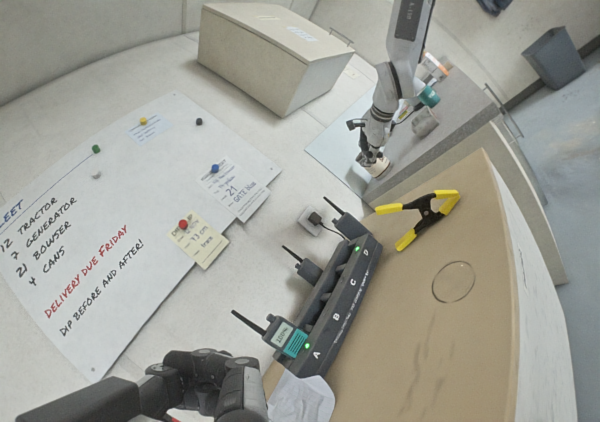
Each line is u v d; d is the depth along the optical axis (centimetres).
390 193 73.6
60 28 37.1
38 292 28.5
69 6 34.3
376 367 22.7
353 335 31.9
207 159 61.1
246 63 71.0
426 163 56.5
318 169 81.3
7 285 26.0
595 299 31.1
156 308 41.0
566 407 15.5
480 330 14.4
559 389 15.3
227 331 47.6
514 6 71.4
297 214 69.3
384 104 35.9
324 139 89.7
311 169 79.8
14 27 25.1
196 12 81.8
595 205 41.7
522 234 24.8
